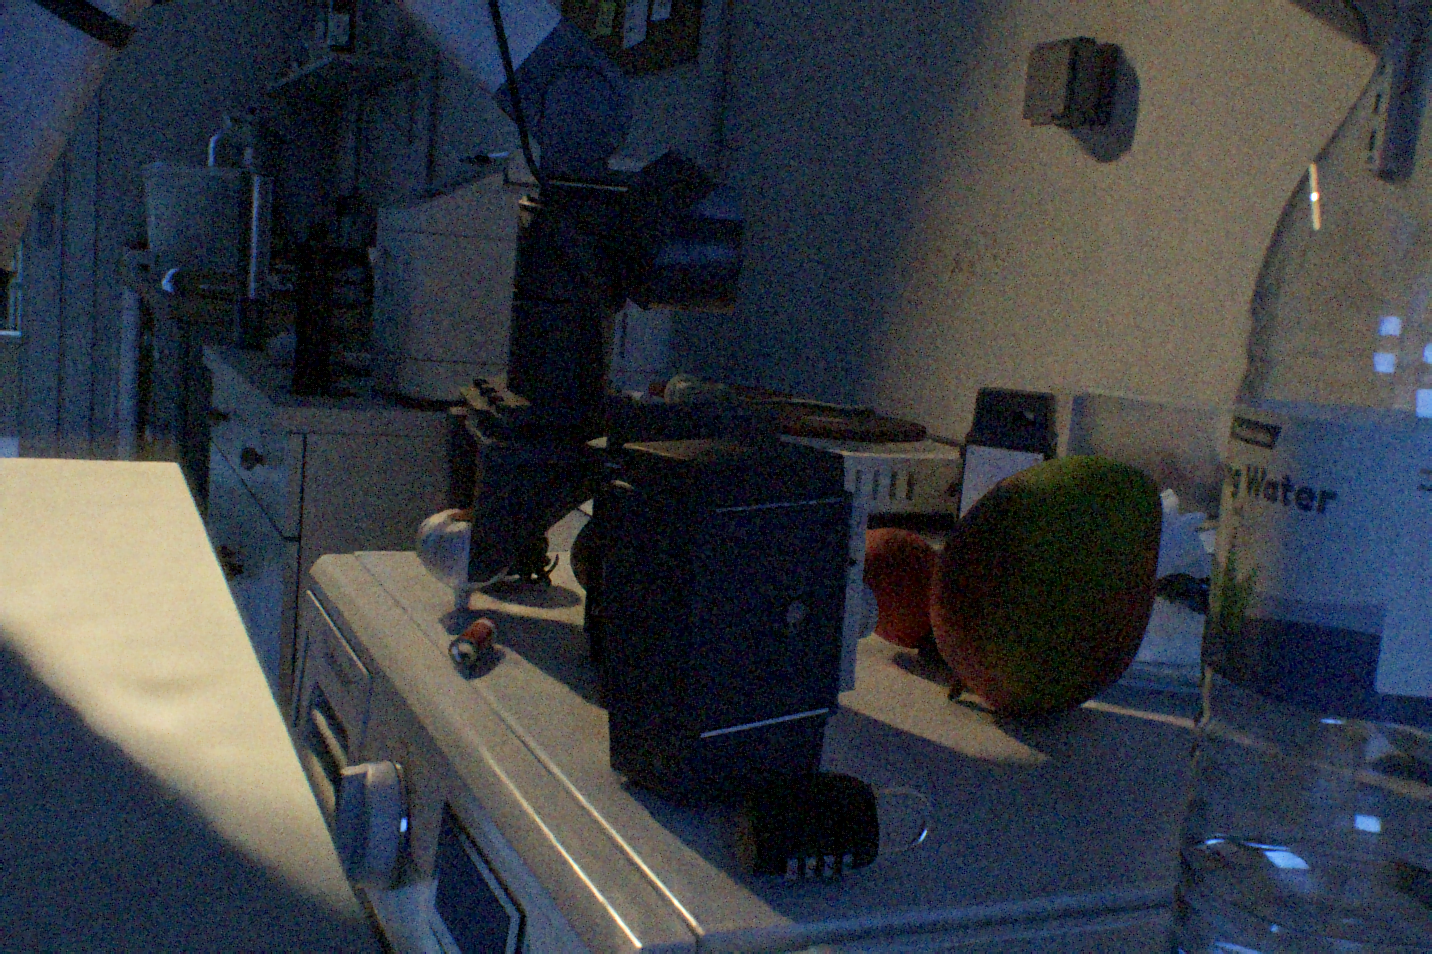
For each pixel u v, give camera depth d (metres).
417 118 3.835
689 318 2.220
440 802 0.684
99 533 0.838
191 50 4.852
